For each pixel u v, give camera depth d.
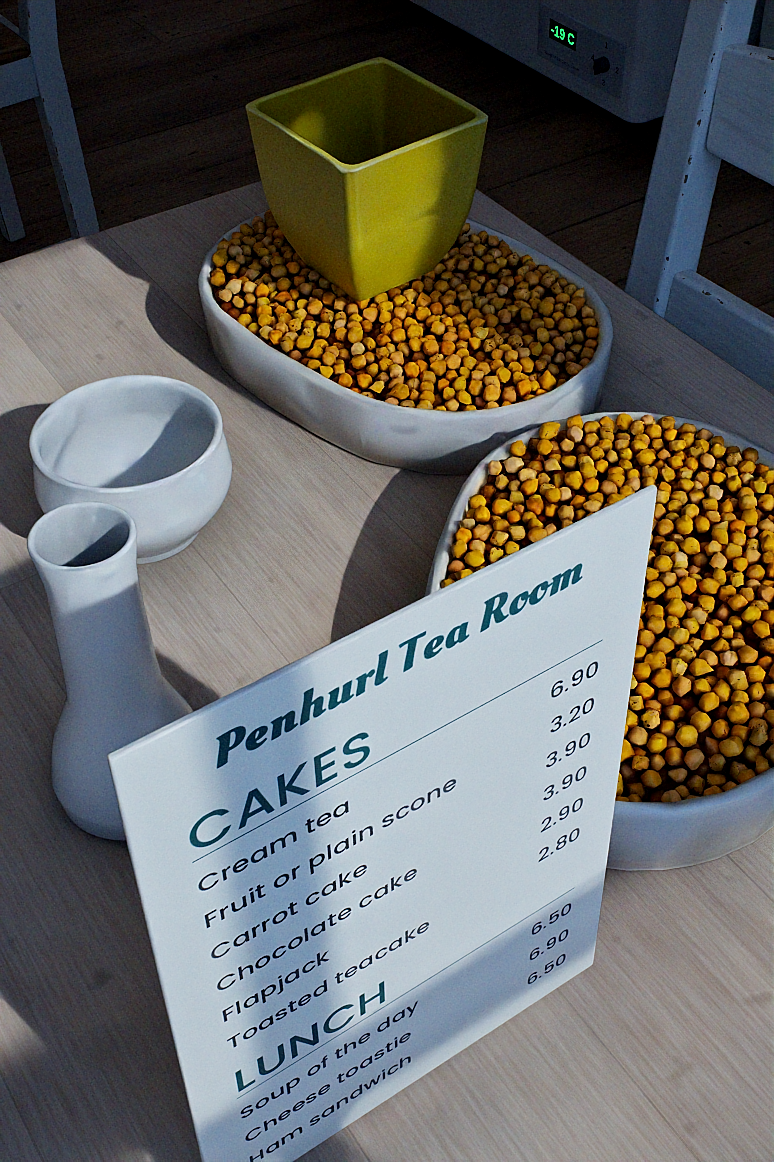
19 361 0.791
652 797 0.535
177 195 2.471
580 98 2.711
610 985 0.505
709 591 0.589
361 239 0.697
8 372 0.784
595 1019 0.495
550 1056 0.486
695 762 0.533
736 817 0.523
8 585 0.660
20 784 0.576
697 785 0.534
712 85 0.836
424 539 0.677
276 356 0.724
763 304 2.198
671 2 2.368
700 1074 0.480
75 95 2.763
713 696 0.549
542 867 0.433
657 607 0.582
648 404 0.750
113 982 0.510
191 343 0.800
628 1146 0.462
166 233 0.888
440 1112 0.472
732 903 0.528
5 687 0.614
